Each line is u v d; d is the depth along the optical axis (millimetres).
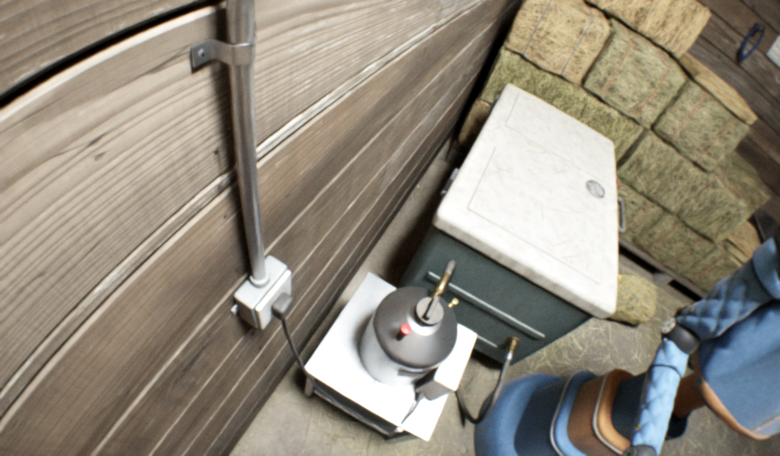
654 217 1913
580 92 1715
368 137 745
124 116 200
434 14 703
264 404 1203
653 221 1999
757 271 437
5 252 147
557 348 1663
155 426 437
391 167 1150
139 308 305
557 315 1050
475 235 994
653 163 1728
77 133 171
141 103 209
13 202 144
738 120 1346
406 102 884
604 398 898
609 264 1031
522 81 1848
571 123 1563
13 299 161
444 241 1079
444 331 846
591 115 1765
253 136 310
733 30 1671
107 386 294
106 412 305
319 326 1470
